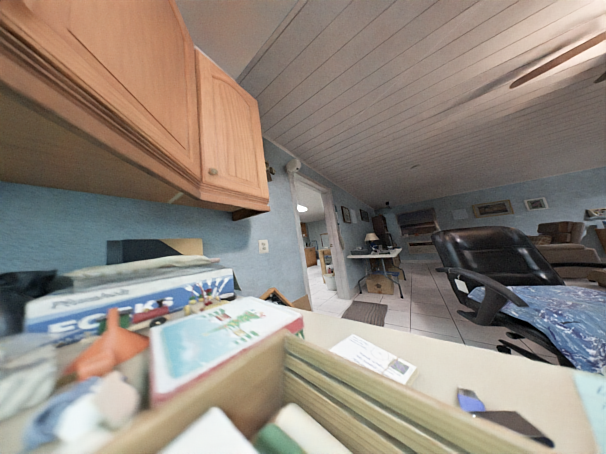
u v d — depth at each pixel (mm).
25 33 158
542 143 1807
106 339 232
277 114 1102
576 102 1230
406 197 3766
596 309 507
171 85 403
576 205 2871
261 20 559
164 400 115
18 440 133
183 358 156
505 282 821
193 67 550
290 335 137
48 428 130
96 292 319
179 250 603
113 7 262
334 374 103
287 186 1423
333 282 2401
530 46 818
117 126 252
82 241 484
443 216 3959
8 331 284
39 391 167
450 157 1952
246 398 104
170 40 425
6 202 404
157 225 636
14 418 153
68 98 198
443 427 68
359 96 1018
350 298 1992
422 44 770
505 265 858
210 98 596
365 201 3811
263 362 118
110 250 505
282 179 1384
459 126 1394
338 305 1824
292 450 78
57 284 437
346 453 81
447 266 950
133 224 581
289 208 1379
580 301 575
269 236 1119
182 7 514
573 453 98
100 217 522
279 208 1270
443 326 1236
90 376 182
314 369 113
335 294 2220
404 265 3991
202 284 464
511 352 921
